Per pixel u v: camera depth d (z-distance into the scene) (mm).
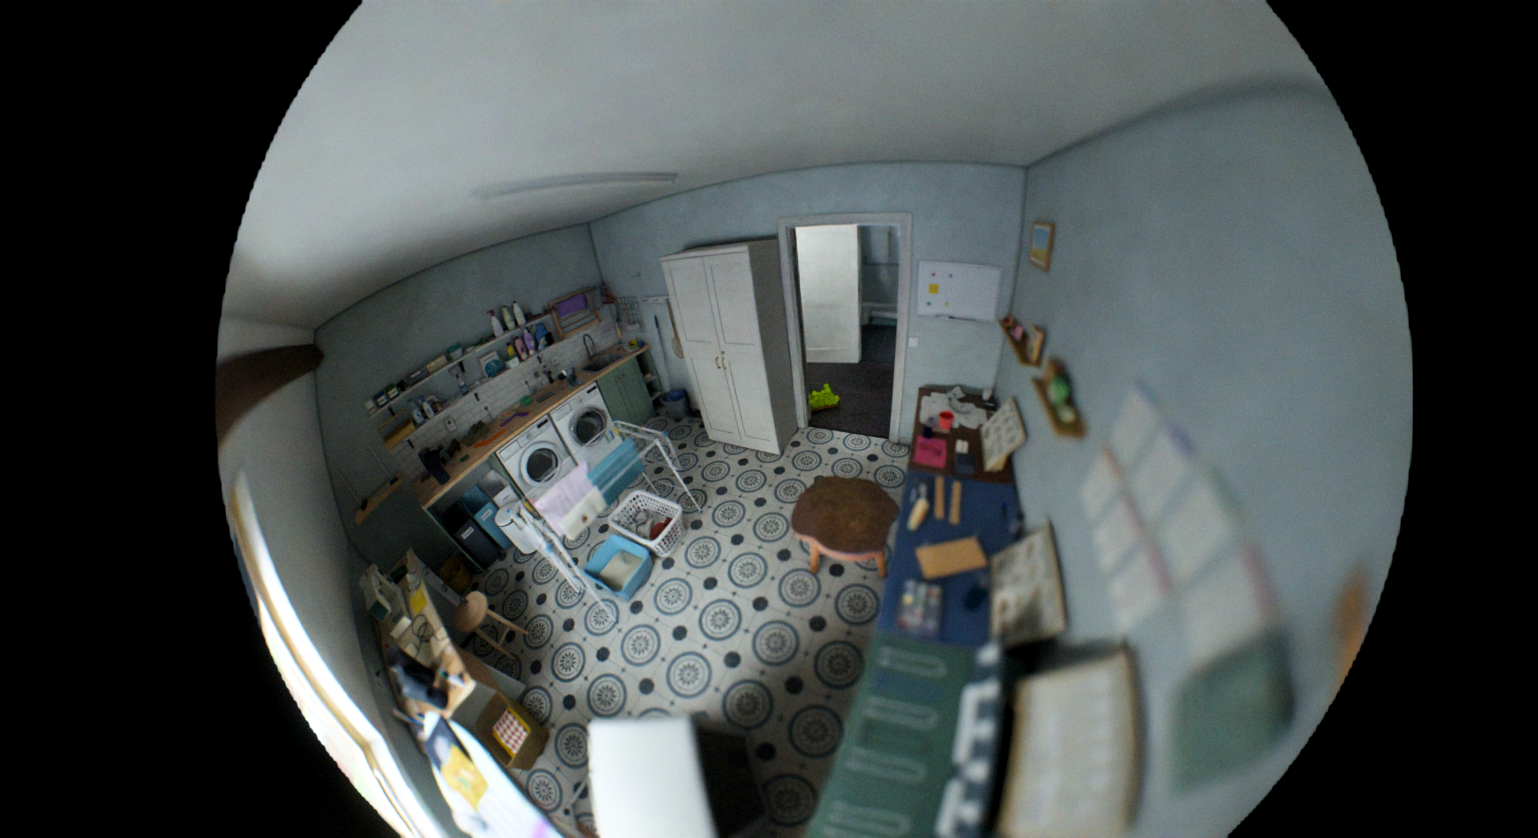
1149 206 533
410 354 1477
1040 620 811
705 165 1600
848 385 4215
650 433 3557
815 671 1470
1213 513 321
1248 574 191
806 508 1991
